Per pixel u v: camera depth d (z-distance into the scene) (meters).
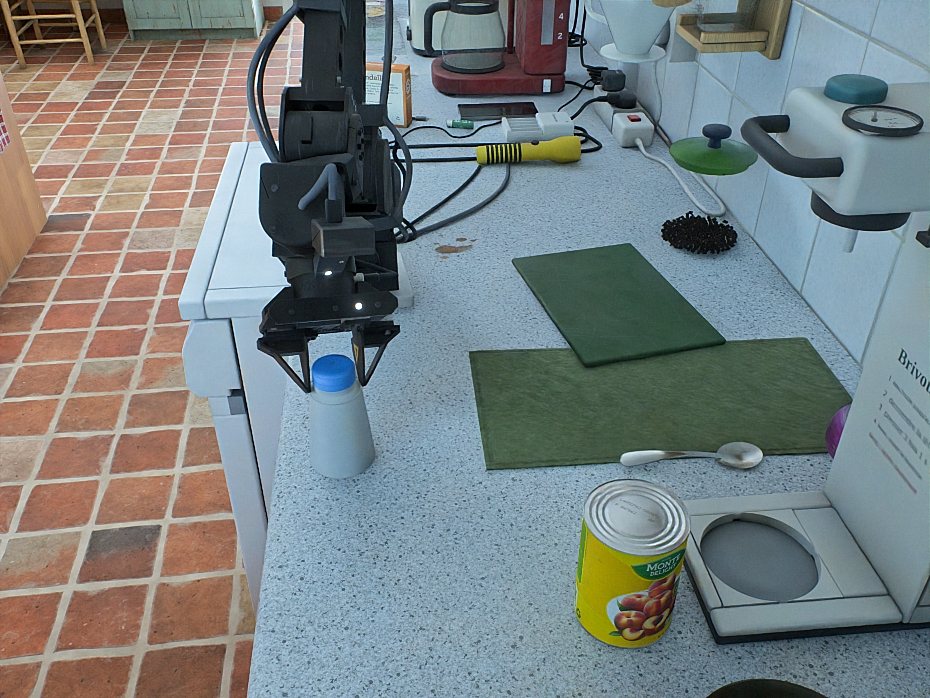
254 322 1.175
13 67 4.923
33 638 1.718
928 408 0.594
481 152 1.394
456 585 0.685
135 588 1.819
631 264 1.109
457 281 1.091
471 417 0.862
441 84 1.698
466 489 0.776
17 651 1.693
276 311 0.714
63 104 4.401
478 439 0.833
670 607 0.629
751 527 0.721
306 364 0.745
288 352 0.744
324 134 0.757
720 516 0.718
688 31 1.118
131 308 2.757
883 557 0.660
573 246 1.170
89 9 5.724
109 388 2.402
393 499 0.765
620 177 1.367
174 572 1.855
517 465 0.799
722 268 1.118
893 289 0.626
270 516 0.755
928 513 0.601
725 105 1.255
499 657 0.630
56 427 2.262
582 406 0.873
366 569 0.698
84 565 1.872
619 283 1.067
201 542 1.926
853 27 0.914
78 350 2.557
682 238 1.155
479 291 1.070
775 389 0.898
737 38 1.069
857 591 0.654
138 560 1.883
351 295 0.736
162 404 2.342
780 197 1.098
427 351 0.959
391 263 1.016
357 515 0.749
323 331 0.785
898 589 0.643
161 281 2.904
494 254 1.151
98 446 2.198
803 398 0.885
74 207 3.384
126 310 2.746
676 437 0.832
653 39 1.233
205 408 2.327
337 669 0.622
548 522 0.742
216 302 1.150
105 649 1.697
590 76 1.812
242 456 1.309
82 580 1.838
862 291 0.923
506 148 1.395
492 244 1.175
